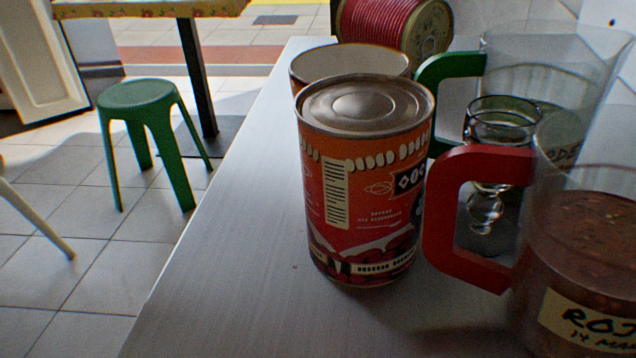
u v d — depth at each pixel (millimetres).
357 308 268
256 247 315
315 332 256
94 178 2048
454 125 439
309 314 267
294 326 260
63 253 1657
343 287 282
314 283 286
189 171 2056
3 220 1831
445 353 242
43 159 2205
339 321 262
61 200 1923
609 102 462
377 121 232
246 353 248
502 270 243
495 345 244
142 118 1608
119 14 1629
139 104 1611
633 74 477
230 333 259
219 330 261
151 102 1618
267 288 284
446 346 245
